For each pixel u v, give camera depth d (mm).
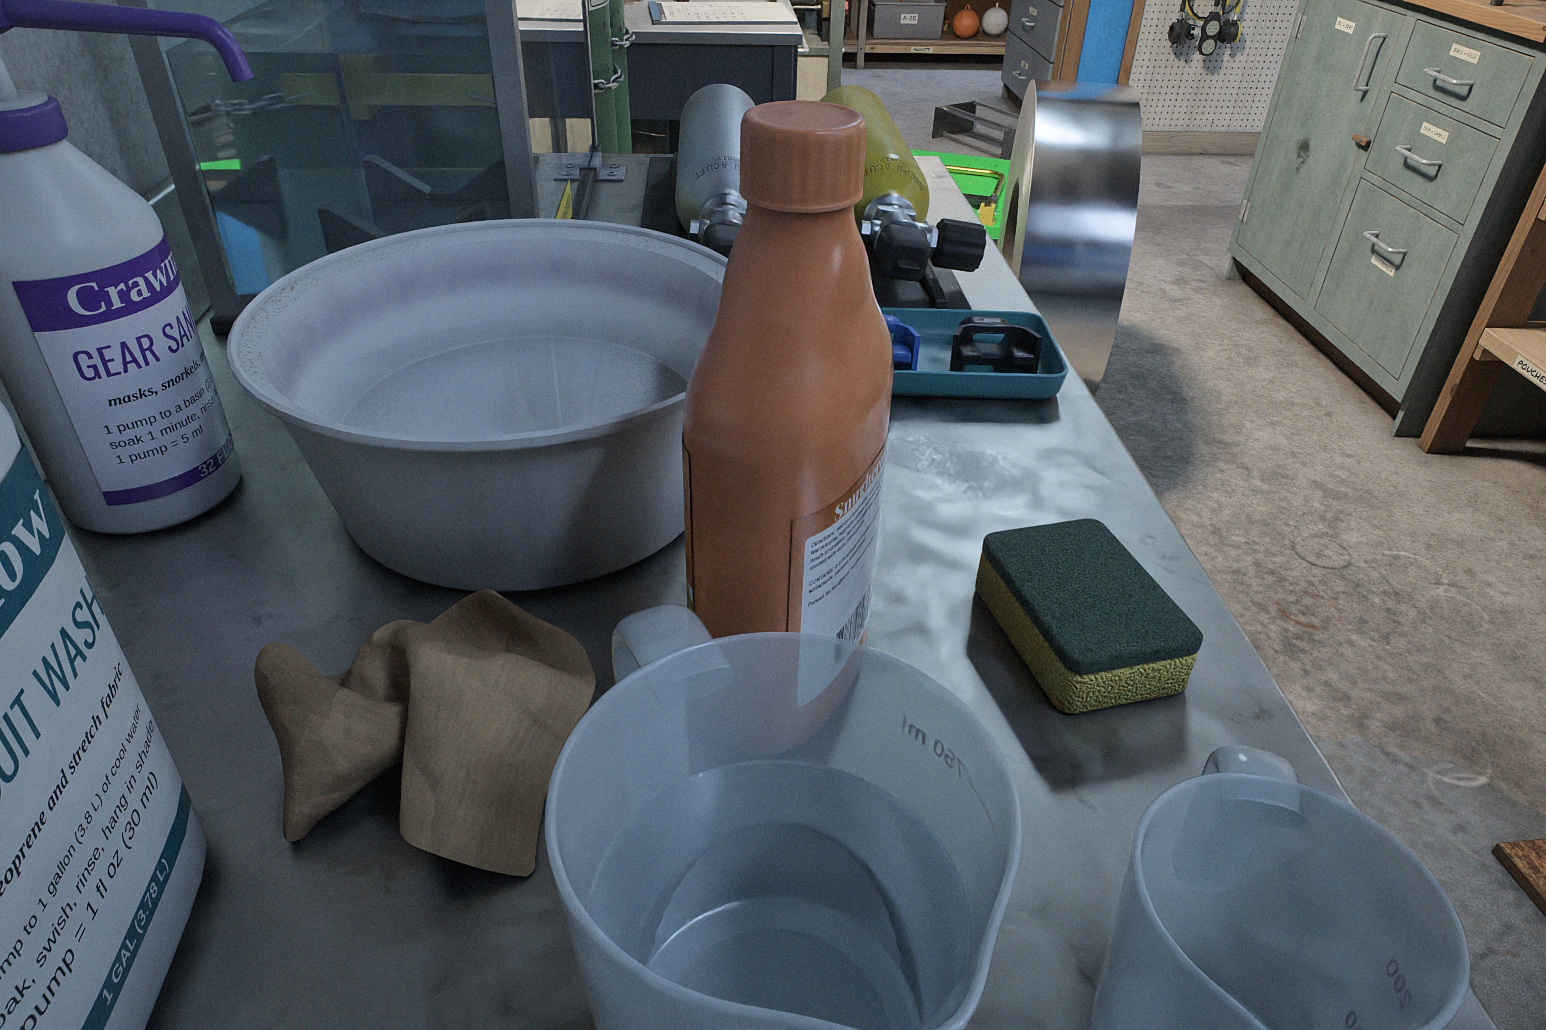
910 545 538
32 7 417
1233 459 2347
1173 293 3132
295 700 380
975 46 5532
